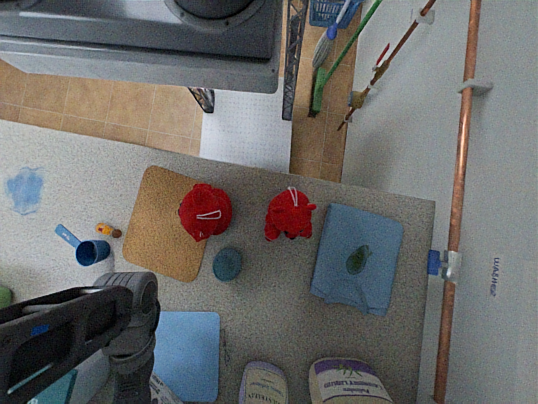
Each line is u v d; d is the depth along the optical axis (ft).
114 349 0.977
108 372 1.556
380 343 1.588
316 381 1.399
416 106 2.085
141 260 1.619
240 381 1.579
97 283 0.939
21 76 4.783
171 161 1.669
